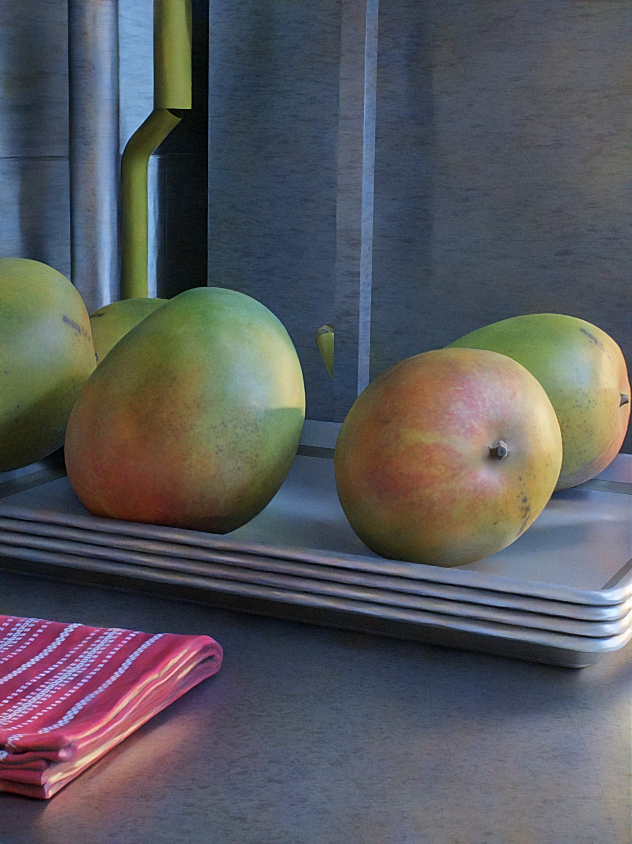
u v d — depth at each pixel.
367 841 0.587
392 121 1.351
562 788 0.637
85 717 0.660
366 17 1.249
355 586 0.801
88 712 0.668
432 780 0.643
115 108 1.251
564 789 0.636
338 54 1.363
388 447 0.800
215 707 0.718
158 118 1.347
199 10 1.518
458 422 0.796
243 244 1.435
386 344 1.389
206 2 1.529
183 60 1.332
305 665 0.776
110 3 1.231
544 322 1.002
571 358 0.975
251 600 0.842
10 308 0.938
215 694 0.734
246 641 0.810
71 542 0.874
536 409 0.820
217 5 1.405
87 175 1.250
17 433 0.938
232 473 0.849
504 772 0.652
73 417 0.880
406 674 0.766
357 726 0.699
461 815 0.611
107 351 1.030
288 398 0.871
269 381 0.862
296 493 1.022
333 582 0.806
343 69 1.265
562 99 1.284
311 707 0.720
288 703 0.725
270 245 1.423
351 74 1.262
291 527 0.936
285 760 0.660
